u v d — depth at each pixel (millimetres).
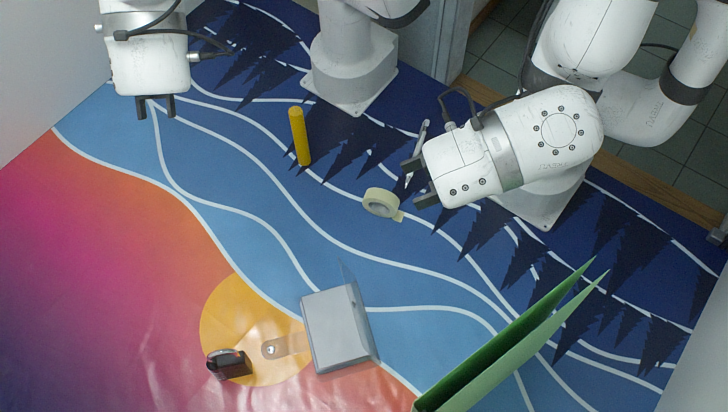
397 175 996
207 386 833
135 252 929
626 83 728
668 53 2308
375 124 1045
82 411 817
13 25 883
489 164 547
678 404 743
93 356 852
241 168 1001
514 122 546
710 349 753
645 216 961
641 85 727
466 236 943
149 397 826
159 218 957
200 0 1176
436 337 867
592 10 524
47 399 824
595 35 523
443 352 857
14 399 824
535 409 820
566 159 546
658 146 2104
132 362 848
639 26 528
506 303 891
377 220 956
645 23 534
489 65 2276
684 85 669
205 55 608
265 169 1000
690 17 2398
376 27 1051
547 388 834
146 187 983
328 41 966
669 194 2013
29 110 984
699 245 937
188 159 1009
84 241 937
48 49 953
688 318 882
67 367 845
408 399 826
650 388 834
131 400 824
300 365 847
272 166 1003
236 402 823
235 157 1011
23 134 999
